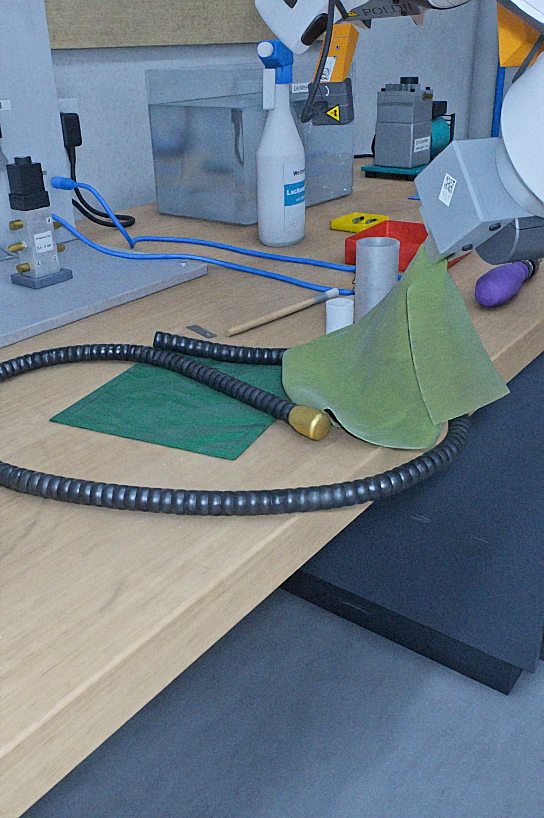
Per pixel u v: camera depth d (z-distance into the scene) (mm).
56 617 362
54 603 371
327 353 592
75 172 1187
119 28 1165
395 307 514
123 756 1350
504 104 376
